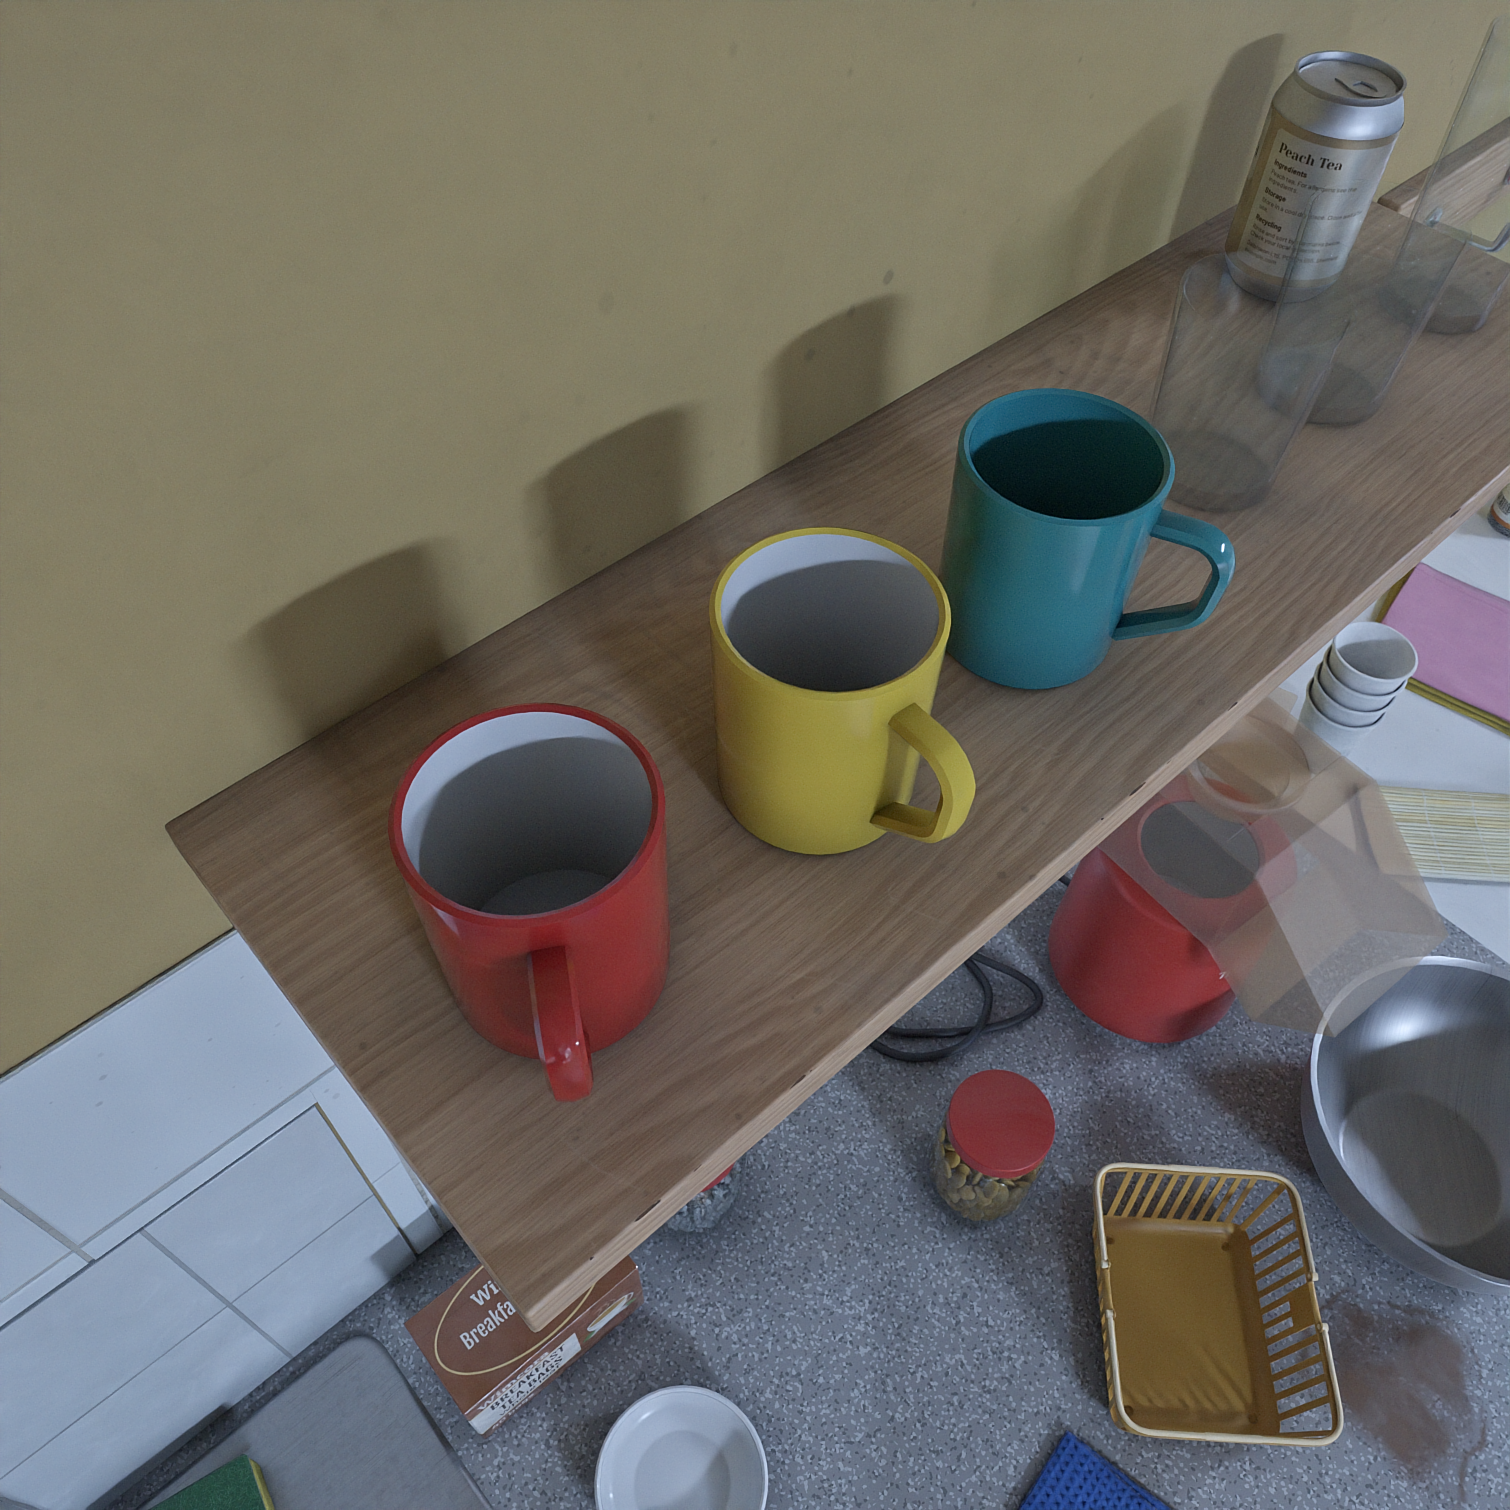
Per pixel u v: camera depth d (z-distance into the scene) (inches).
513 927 13.81
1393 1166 37.25
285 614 18.23
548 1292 15.04
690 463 22.46
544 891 18.18
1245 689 21.04
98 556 15.61
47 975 19.33
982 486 18.37
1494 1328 34.59
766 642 19.07
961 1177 34.94
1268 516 23.69
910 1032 39.52
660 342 20.08
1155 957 35.87
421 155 15.30
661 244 18.83
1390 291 28.44
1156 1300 34.85
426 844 15.75
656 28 16.47
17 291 13.10
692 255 19.40
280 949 17.80
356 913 18.18
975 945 18.60
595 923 14.25
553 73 15.84
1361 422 25.48
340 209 15.01
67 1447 28.26
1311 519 23.66
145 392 14.74
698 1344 34.13
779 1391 33.44
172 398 15.02
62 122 12.43
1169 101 25.89
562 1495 31.88
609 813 16.98
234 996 22.56
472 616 20.99
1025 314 27.14
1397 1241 32.64
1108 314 27.68
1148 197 27.67
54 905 18.57
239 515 16.67
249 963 22.28
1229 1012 40.40
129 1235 24.88
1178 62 25.24
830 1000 17.44
